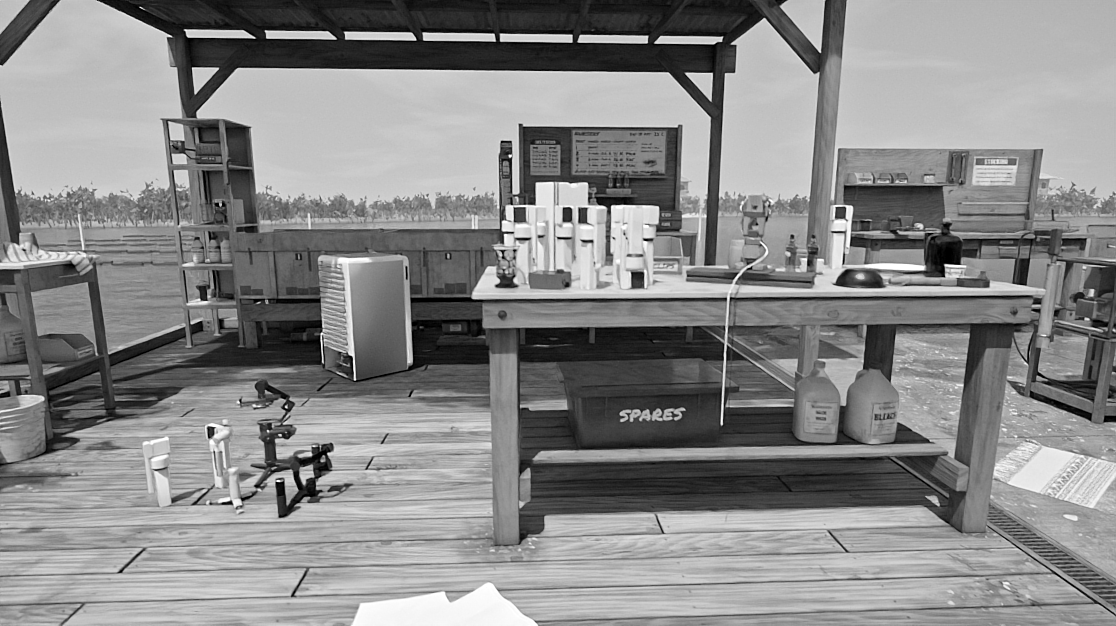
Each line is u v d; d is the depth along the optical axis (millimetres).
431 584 1843
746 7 4801
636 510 2289
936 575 1891
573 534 2122
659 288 1953
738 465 2682
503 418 1969
